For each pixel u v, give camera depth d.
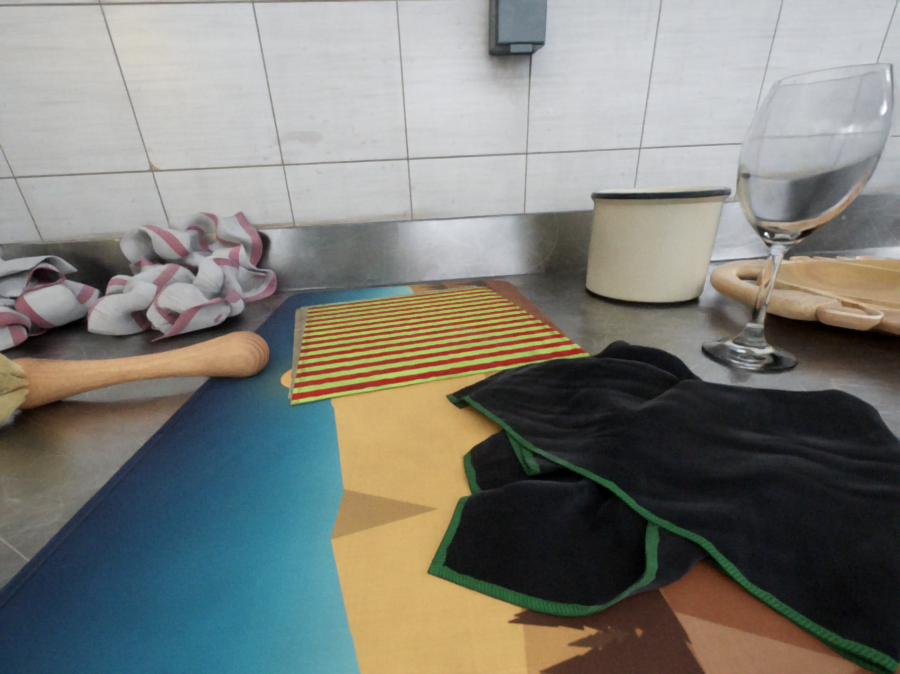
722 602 0.153
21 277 0.514
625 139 0.652
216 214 0.632
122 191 0.606
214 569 0.177
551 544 0.175
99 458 0.259
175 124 0.579
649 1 0.580
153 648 0.147
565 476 0.216
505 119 0.622
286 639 0.148
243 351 0.336
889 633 0.133
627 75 0.616
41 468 0.252
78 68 0.542
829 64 0.640
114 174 0.596
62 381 0.316
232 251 0.576
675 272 0.472
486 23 0.570
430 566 0.172
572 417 0.256
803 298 0.384
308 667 0.139
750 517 0.176
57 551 0.190
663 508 0.185
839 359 0.338
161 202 0.618
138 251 0.567
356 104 0.593
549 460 0.222
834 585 0.153
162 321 0.468
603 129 0.643
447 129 0.619
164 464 0.247
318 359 0.378
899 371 0.315
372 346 0.401
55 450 0.269
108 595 0.168
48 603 0.166
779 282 0.433
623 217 0.474
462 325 0.446
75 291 0.536
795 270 0.497
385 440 0.259
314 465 0.240
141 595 0.167
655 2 0.582
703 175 0.689
